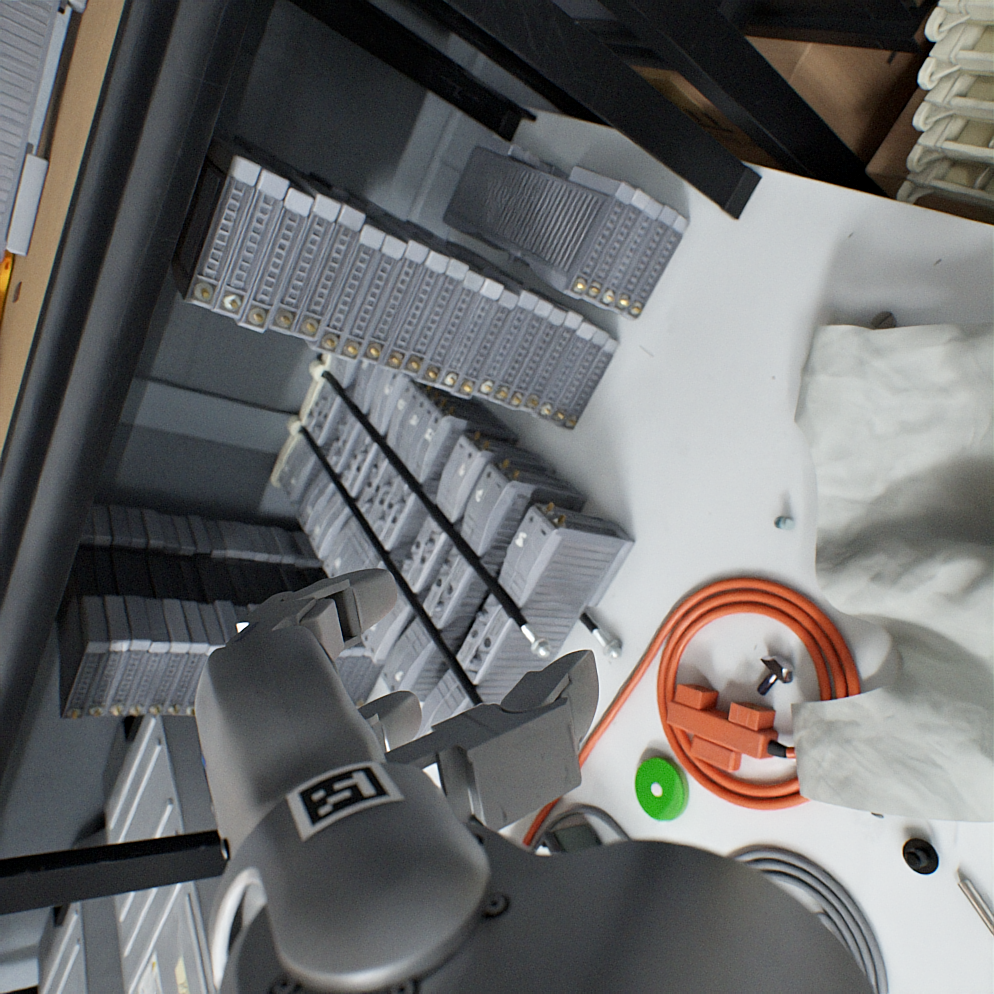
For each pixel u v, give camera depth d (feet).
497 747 0.631
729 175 1.999
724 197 2.030
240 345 3.161
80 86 1.578
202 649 2.567
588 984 0.296
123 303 1.426
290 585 3.212
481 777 0.623
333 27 2.514
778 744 1.693
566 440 2.487
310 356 3.348
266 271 1.690
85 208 1.317
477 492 2.240
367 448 2.870
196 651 2.558
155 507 3.350
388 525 2.651
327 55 2.752
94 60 1.453
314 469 3.282
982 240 1.592
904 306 1.696
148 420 3.088
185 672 2.586
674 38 1.702
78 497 1.580
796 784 1.671
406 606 2.474
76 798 4.005
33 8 1.727
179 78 1.285
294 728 0.566
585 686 0.772
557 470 2.495
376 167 3.057
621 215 2.086
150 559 2.911
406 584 2.501
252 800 0.519
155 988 2.794
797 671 1.741
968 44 1.684
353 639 0.921
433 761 0.623
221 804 0.543
